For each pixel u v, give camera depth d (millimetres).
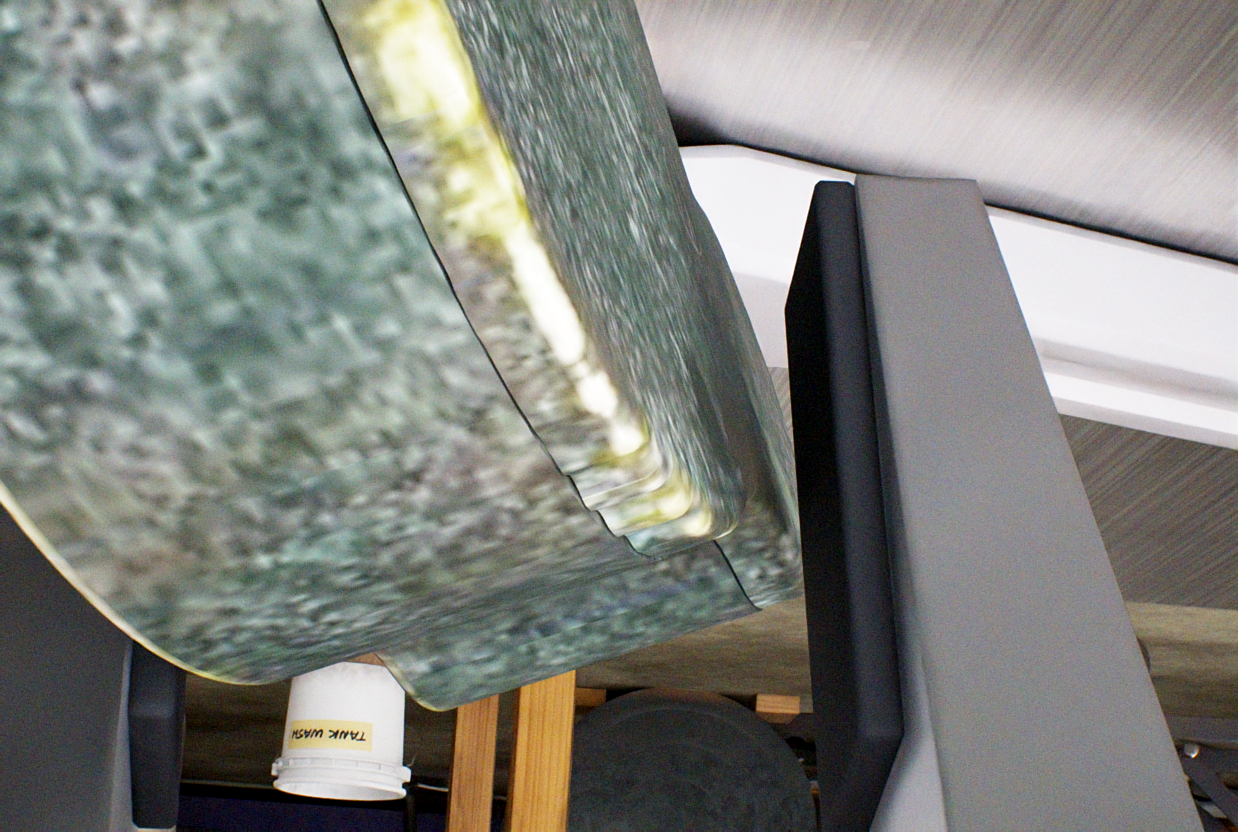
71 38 100
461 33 104
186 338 107
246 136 102
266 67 101
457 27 103
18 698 127
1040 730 131
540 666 162
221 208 104
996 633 135
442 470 114
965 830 127
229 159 103
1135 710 133
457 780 5081
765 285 453
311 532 116
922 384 145
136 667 135
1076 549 139
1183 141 440
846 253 152
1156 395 512
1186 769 5442
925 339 147
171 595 118
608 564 129
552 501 118
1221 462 623
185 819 8302
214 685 6698
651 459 118
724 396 147
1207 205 467
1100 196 466
